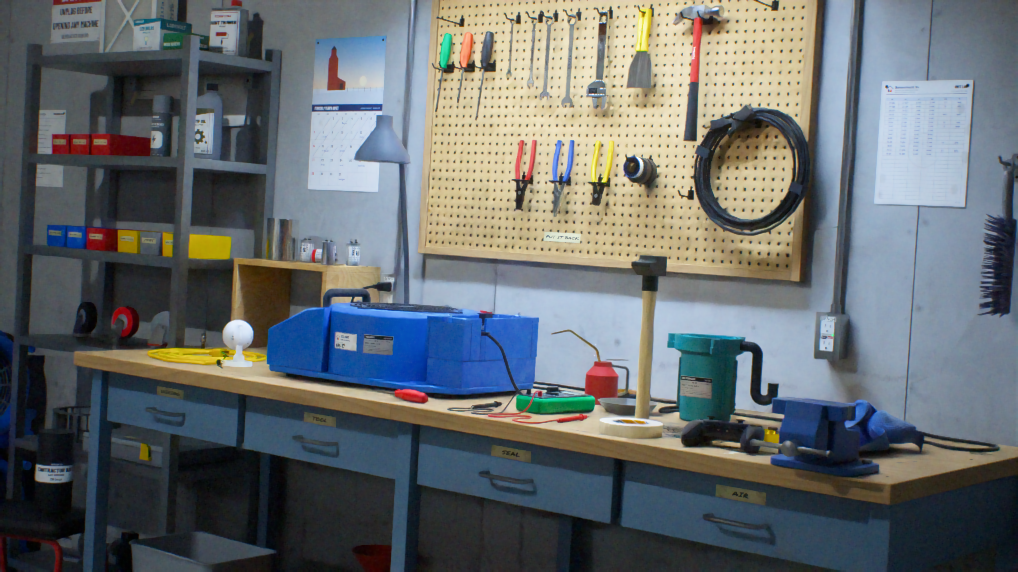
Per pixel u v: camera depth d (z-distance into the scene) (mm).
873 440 2938
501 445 3257
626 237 3855
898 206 3416
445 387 3500
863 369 3466
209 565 3967
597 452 3013
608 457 3079
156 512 5082
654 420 3330
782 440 2693
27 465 5419
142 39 4729
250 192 4800
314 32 4623
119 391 4104
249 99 4808
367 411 3417
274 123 4707
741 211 3644
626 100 3859
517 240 4080
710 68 3703
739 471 2808
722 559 3696
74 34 5399
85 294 5346
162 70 4869
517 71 4086
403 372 3592
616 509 3089
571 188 3967
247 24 4708
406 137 4353
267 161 4695
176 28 4730
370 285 4403
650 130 3812
